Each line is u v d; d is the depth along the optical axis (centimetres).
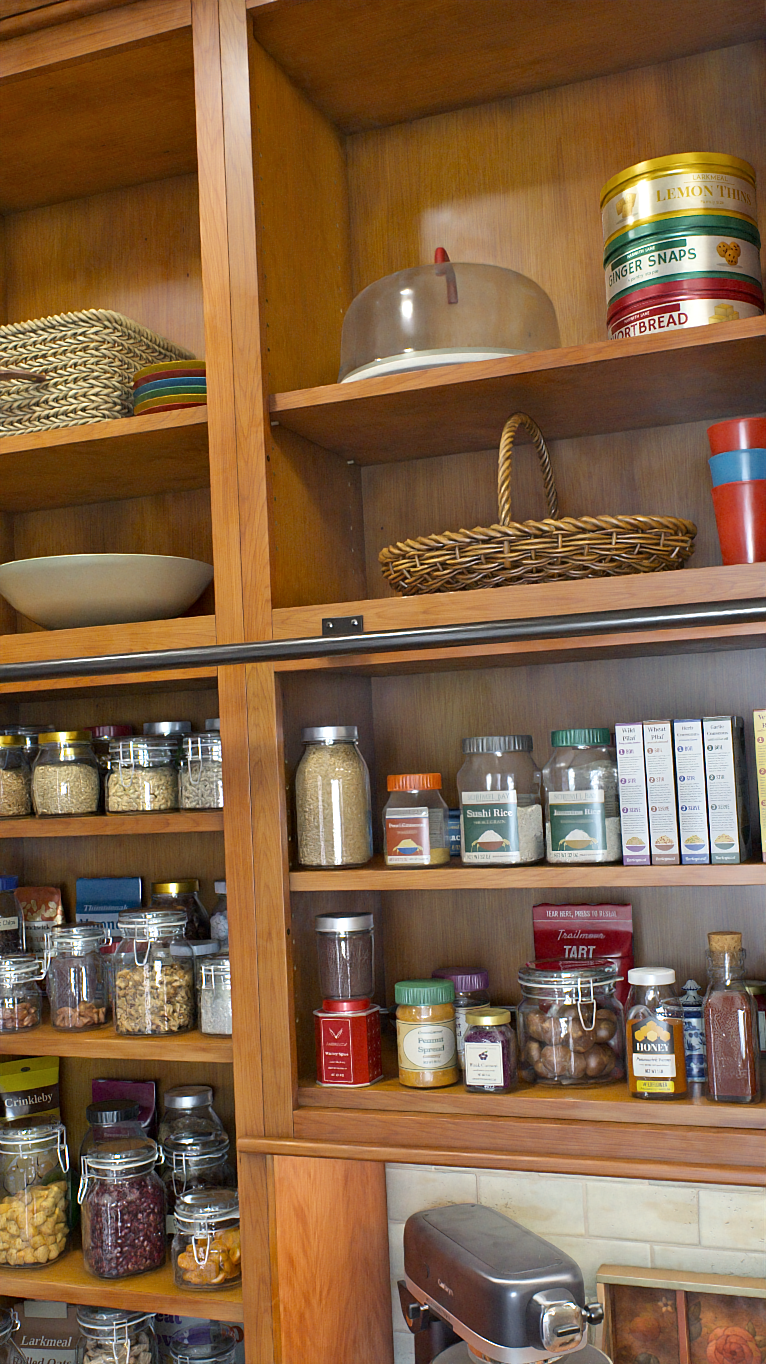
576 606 148.0
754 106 179.2
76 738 178.1
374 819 193.4
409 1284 173.0
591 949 169.1
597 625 139.2
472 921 188.6
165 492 208.6
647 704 181.0
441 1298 163.5
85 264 217.0
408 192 196.9
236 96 166.4
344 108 192.5
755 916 174.7
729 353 150.1
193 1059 165.4
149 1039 169.5
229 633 163.6
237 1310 161.8
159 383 174.9
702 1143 140.7
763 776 143.3
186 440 177.2
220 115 167.1
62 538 216.4
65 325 181.5
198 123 168.2
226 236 166.1
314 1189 170.5
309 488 179.6
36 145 199.3
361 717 191.4
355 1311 179.8
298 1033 165.2
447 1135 150.8
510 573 155.3
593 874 148.3
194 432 173.3
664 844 146.8
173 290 210.8
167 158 205.4
